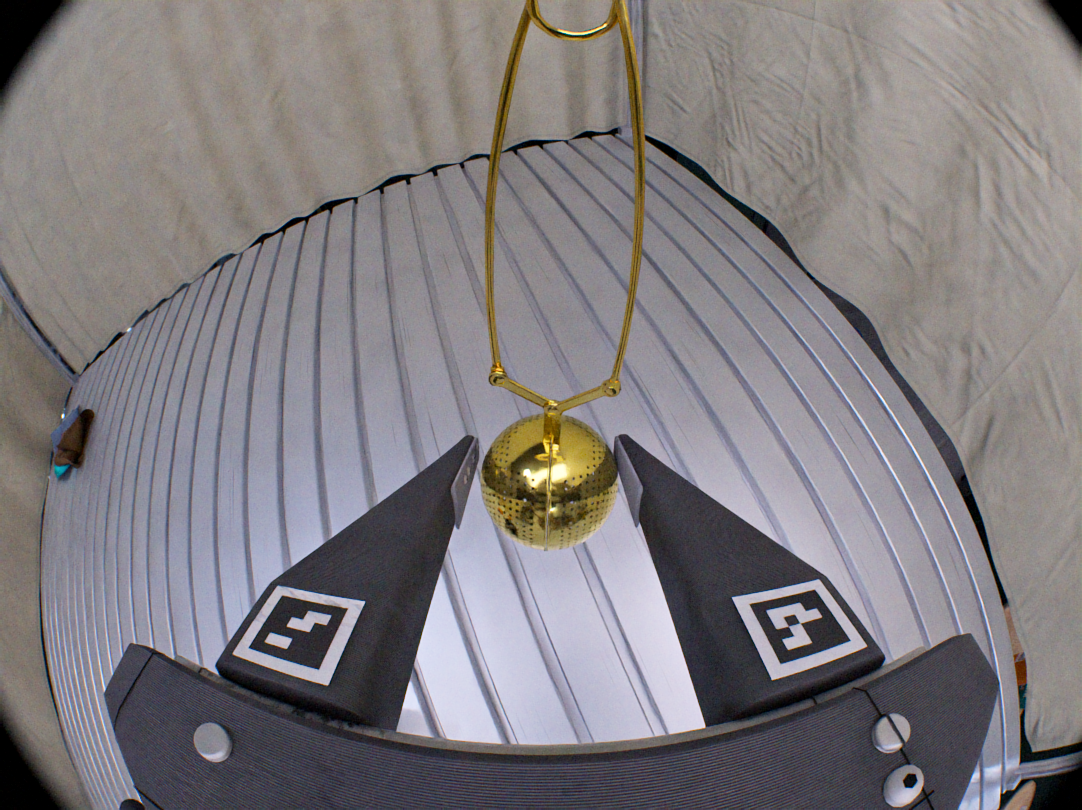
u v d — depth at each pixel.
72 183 0.225
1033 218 0.120
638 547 0.295
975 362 0.250
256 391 0.396
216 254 0.578
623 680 0.243
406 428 0.360
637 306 0.439
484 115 0.587
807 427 0.337
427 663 0.253
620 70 0.597
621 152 0.634
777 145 0.418
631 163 0.608
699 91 0.505
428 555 0.079
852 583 0.257
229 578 0.281
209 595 0.270
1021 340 0.184
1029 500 0.183
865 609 0.253
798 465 0.323
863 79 0.226
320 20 0.326
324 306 0.460
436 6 0.385
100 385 0.451
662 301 0.426
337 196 0.619
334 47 0.381
